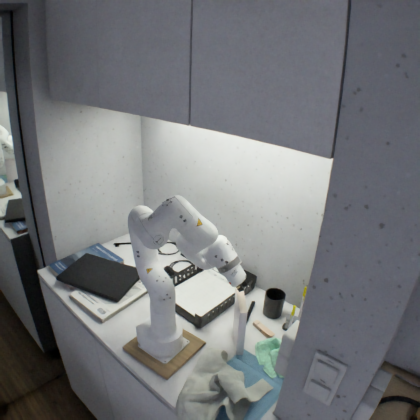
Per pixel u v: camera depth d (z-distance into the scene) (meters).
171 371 1.009
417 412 0.824
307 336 0.723
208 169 1.449
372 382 0.741
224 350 1.112
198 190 1.529
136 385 1.045
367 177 0.540
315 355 0.709
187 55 0.732
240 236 1.431
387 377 0.750
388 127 0.491
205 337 1.167
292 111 0.603
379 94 0.486
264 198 1.289
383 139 0.503
